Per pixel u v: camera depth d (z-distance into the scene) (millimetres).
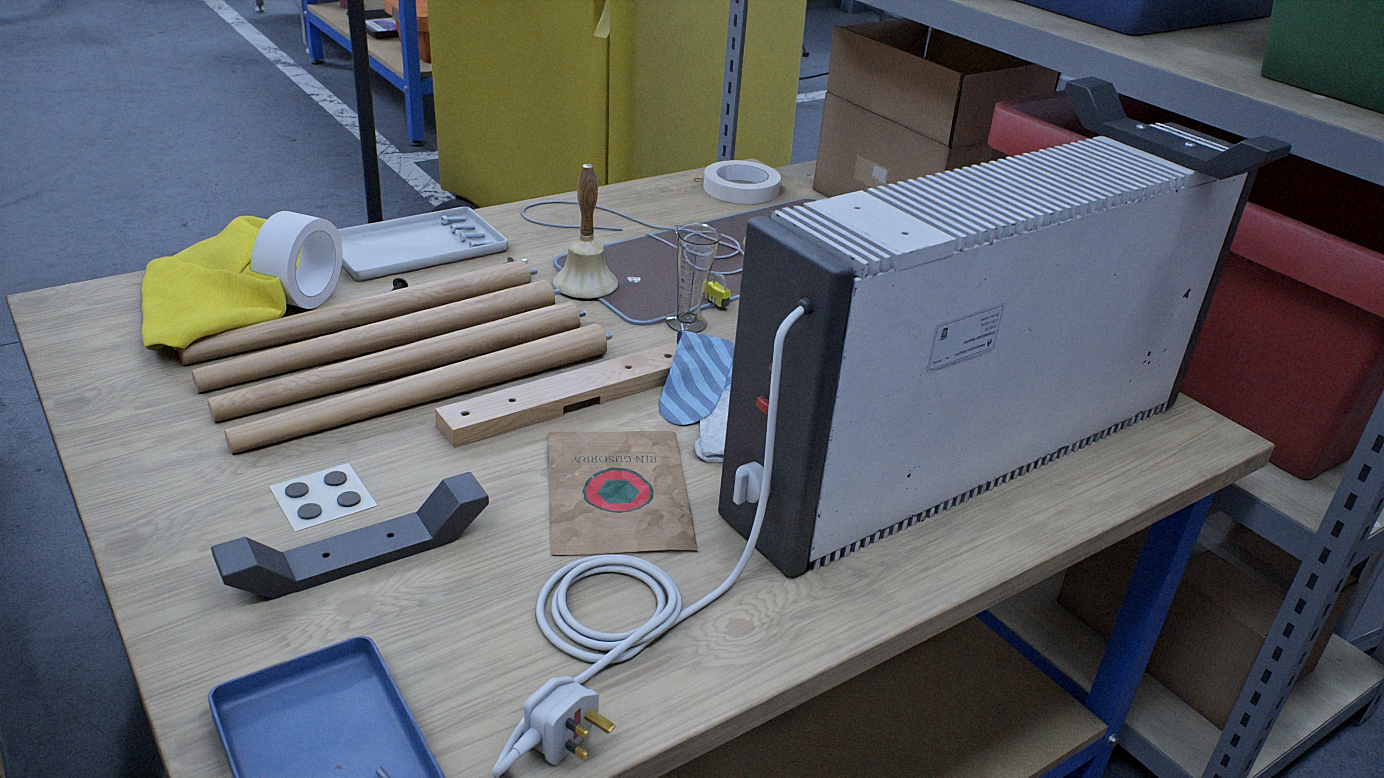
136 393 1142
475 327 1242
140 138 3398
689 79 2432
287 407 1139
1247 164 1003
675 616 901
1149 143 1077
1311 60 1191
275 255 1251
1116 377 1145
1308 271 1203
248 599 903
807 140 3802
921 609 948
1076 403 1120
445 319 1269
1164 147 1065
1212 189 1076
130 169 3191
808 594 954
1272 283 1267
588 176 1324
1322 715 1579
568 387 1167
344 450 1083
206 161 3280
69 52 4064
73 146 3308
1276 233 1222
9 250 2718
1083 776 1492
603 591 940
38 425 2120
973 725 1415
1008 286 948
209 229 2894
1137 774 1593
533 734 771
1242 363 1335
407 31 3305
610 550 982
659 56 2298
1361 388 1232
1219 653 1511
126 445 1066
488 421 1108
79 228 2846
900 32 1943
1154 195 1019
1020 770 1359
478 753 790
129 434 1082
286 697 817
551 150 2461
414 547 958
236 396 1109
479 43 2436
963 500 1081
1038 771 1362
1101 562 1647
